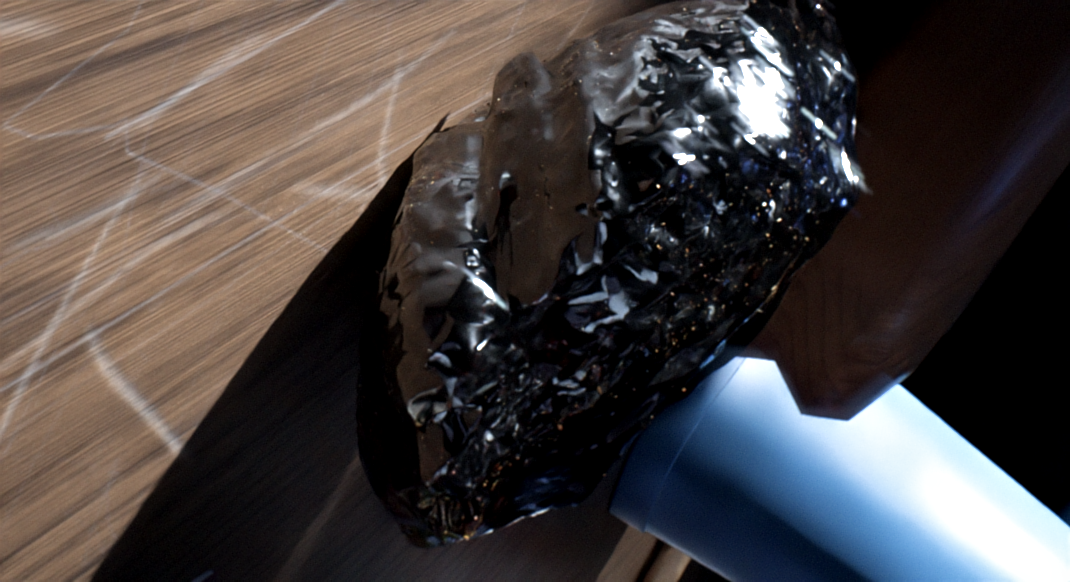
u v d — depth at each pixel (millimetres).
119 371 147
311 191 160
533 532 370
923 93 235
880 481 404
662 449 413
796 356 227
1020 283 2459
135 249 137
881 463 407
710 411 412
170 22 121
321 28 143
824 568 404
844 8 247
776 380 417
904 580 397
